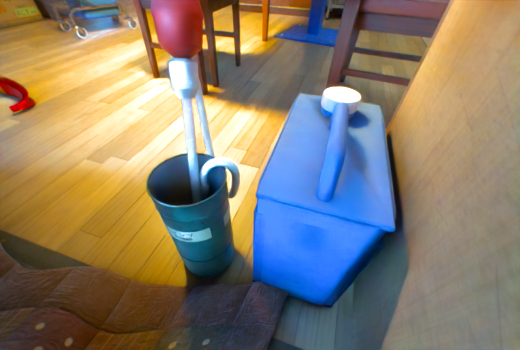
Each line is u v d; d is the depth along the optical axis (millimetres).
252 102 1135
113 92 1180
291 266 396
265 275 460
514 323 134
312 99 483
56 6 1744
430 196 259
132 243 583
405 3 756
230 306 456
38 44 1716
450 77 284
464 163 216
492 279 156
